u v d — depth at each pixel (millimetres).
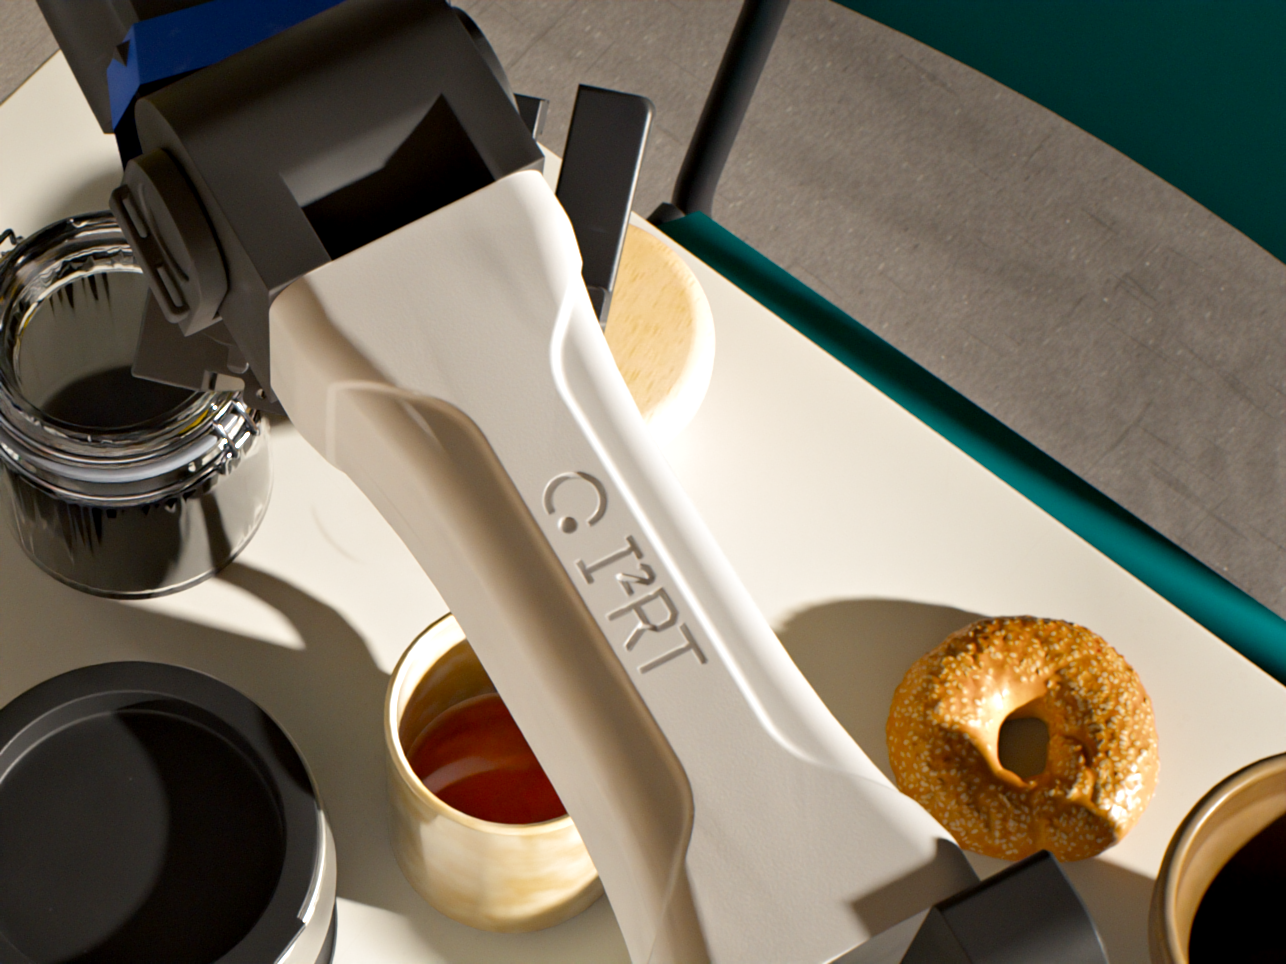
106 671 1199
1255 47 1399
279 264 777
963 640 1241
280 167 785
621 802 740
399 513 795
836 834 731
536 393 765
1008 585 1274
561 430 762
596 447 761
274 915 1162
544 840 1157
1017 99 2201
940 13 1491
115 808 1195
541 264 775
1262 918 1200
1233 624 1583
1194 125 1444
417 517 784
